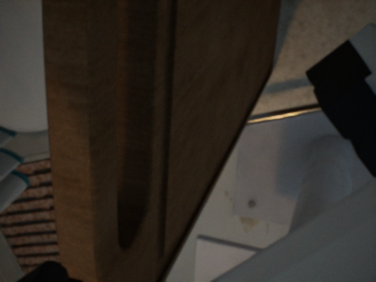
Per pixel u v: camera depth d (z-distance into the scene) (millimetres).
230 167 1466
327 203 1065
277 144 1376
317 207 1053
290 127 1343
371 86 78
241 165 1437
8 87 967
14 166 1300
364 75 79
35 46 908
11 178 1330
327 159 1214
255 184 1450
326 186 1117
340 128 83
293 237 52
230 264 785
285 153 1380
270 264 51
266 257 53
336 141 1288
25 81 949
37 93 953
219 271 798
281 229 1507
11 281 2010
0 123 1023
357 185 1357
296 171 1394
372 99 80
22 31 902
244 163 1431
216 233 1584
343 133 84
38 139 1635
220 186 1504
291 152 1373
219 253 782
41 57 915
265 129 1367
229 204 1522
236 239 1571
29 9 878
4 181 1314
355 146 87
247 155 1417
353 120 82
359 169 1335
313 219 52
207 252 788
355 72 81
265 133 1372
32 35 900
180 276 1709
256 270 52
